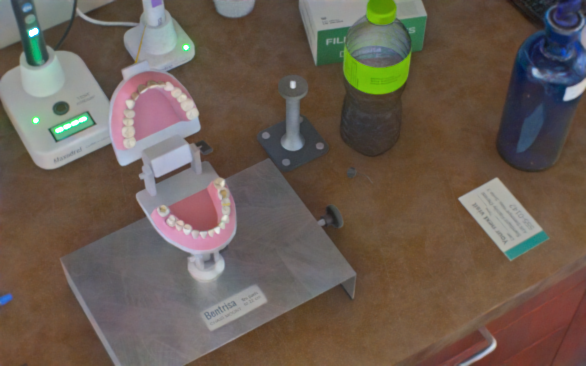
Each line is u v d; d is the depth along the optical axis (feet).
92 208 3.695
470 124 3.901
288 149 3.816
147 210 3.176
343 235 3.630
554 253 3.585
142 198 3.201
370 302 3.482
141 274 3.355
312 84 4.011
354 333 3.418
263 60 4.080
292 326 3.433
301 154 3.804
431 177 3.766
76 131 3.742
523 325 4.065
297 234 3.439
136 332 3.239
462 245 3.605
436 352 3.479
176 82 3.082
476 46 4.121
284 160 3.781
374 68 3.404
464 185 3.746
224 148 3.841
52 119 3.778
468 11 4.228
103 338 3.282
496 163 3.800
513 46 4.121
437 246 3.603
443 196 3.720
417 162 3.803
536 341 4.324
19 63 4.079
